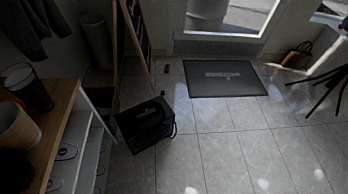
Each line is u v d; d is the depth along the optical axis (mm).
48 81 497
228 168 983
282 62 1685
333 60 1413
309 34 1536
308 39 1589
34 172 330
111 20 1253
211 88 1387
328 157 1082
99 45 1174
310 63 1668
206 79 1450
